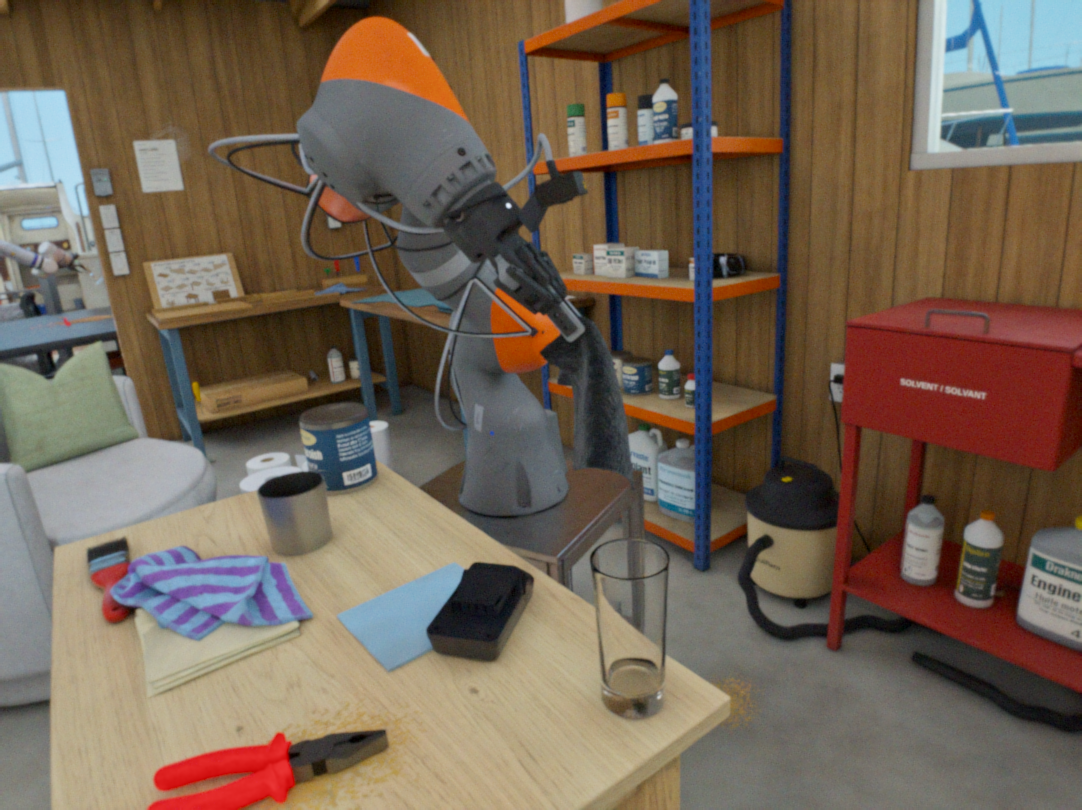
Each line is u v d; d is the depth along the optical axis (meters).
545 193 0.620
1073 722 1.372
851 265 1.934
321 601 0.733
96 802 0.475
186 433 3.887
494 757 0.504
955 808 1.241
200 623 0.684
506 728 0.533
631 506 1.482
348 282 4.118
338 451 0.997
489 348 1.239
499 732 0.529
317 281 4.273
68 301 12.594
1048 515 1.638
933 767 1.342
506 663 0.612
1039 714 1.412
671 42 2.269
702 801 1.323
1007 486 1.708
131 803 0.474
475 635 0.611
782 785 1.342
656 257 2.183
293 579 0.782
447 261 1.110
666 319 2.608
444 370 4.344
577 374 0.706
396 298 1.089
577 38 2.261
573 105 2.298
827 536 1.859
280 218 4.054
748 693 1.612
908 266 1.797
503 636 0.618
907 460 1.927
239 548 0.867
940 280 1.735
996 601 1.537
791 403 2.221
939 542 1.593
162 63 3.500
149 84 3.485
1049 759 1.322
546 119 2.919
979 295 1.663
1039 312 1.445
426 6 3.512
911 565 1.630
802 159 1.980
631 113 2.502
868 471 2.041
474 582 0.676
